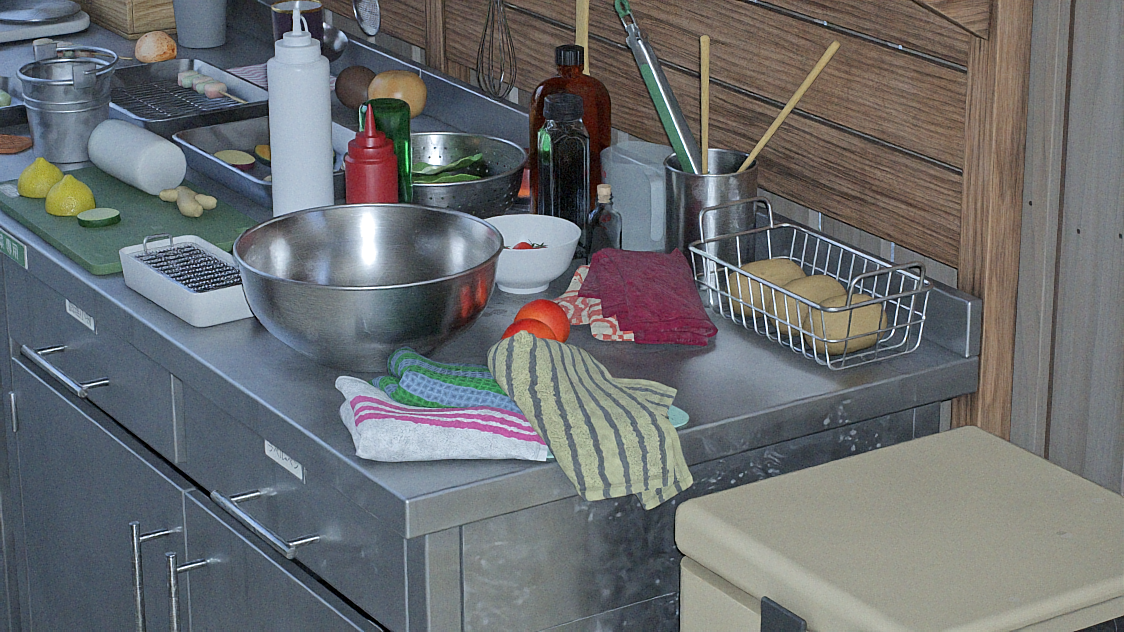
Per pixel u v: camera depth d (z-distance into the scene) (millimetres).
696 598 2468
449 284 2623
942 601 2272
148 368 2937
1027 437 2781
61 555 3286
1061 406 2727
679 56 3105
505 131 3419
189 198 3140
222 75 3652
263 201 3202
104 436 3088
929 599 2276
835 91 2869
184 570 2888
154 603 3052
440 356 2739
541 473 2475
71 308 3095
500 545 2496
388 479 2445
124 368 2996
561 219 2964
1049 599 2277
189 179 3321
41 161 3220
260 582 2786
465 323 2671
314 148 3064
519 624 2534
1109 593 2301
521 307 2876
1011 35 2633
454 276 2619
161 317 2853
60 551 3286
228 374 2695
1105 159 2606
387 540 2516
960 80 2693
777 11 2937
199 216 3141
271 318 2651
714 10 3029
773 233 2967
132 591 3104
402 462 2482
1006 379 2763
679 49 3102
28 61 3868
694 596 2470
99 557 3175
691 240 2908
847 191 2883
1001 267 2714
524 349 2498
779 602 2354
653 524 2588
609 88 3243
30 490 3338
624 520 2567
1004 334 2743
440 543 2461
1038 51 2658
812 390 2646
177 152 3215
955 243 2747
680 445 2554
